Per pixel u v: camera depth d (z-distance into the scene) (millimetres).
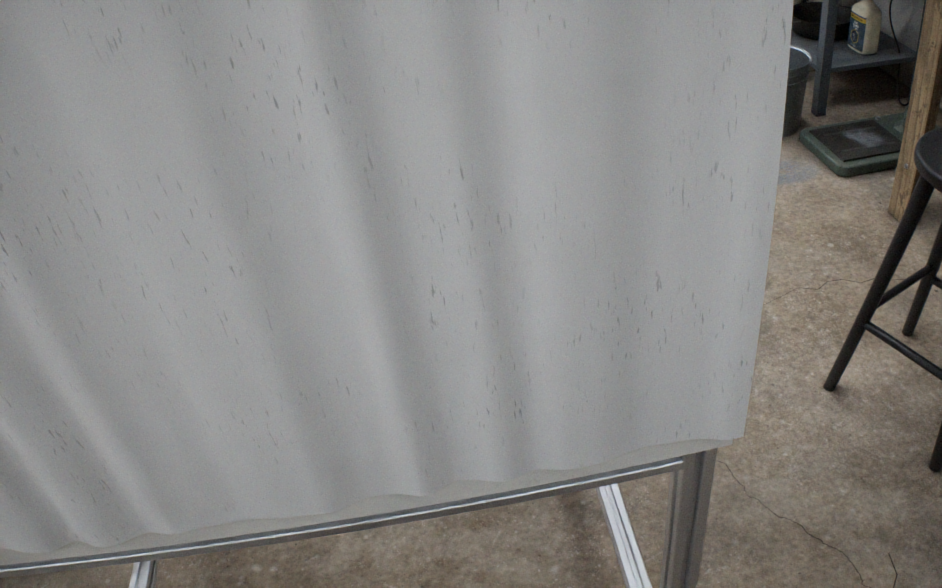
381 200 503
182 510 656
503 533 1533
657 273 574
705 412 669
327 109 454
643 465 741
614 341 600
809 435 1622
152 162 458
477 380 606
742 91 487
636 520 1516
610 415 649
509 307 572
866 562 1358
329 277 534
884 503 1454
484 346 584
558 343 591
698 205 541
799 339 1861
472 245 529
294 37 427
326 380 591
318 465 636
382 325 557
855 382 1722
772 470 1564
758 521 1471
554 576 1439
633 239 549
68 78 422
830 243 2151
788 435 1631
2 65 412
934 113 1947
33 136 441
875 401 1668
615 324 589
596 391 627
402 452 643
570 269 549
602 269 554
